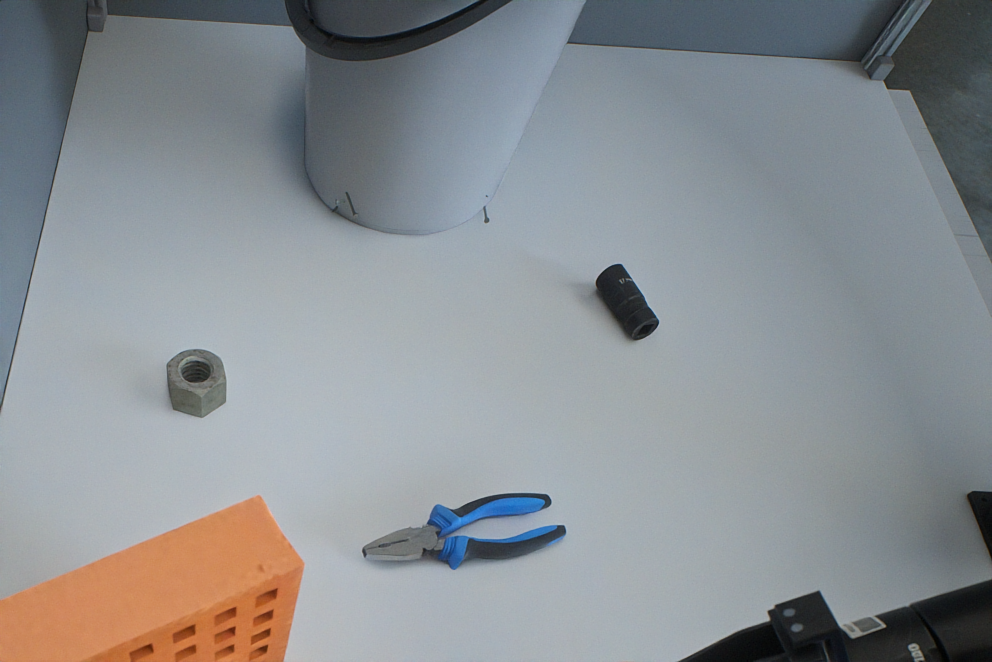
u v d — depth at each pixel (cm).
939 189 86.6
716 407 72.4
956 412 73.1
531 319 76.2
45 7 75.5
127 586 38.5
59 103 82.8
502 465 68.9
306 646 61.1
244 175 83.5
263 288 76.8
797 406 72.8
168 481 67.1
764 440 71.0
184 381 67.6
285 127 87.0
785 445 70.8
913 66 234.6
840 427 71.9
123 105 87.7
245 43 93.2
